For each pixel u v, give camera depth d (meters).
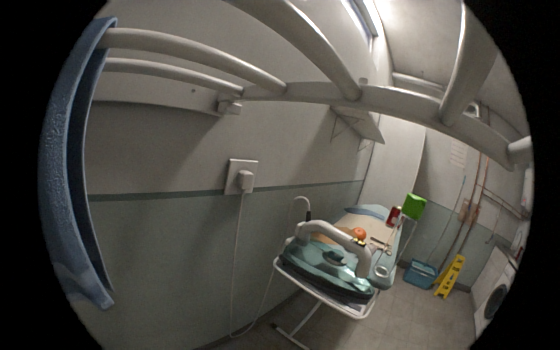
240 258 0.491
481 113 0.825
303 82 0.148
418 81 1.376
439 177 1.481
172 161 0.259
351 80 0.094
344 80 0.091
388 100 0.100
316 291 0.337
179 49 0.072
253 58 0.304
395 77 1.596
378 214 0.992
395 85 1.785
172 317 0.309
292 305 1.073
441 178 1.460
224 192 0.368
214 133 0.310
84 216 0.053
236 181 0.382
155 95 0.180
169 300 0.300
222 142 0.332
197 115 0.268
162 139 0.231
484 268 0.641
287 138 0.482
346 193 1.124
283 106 0.427
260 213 0.498
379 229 0.746
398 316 0.893
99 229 0.145
